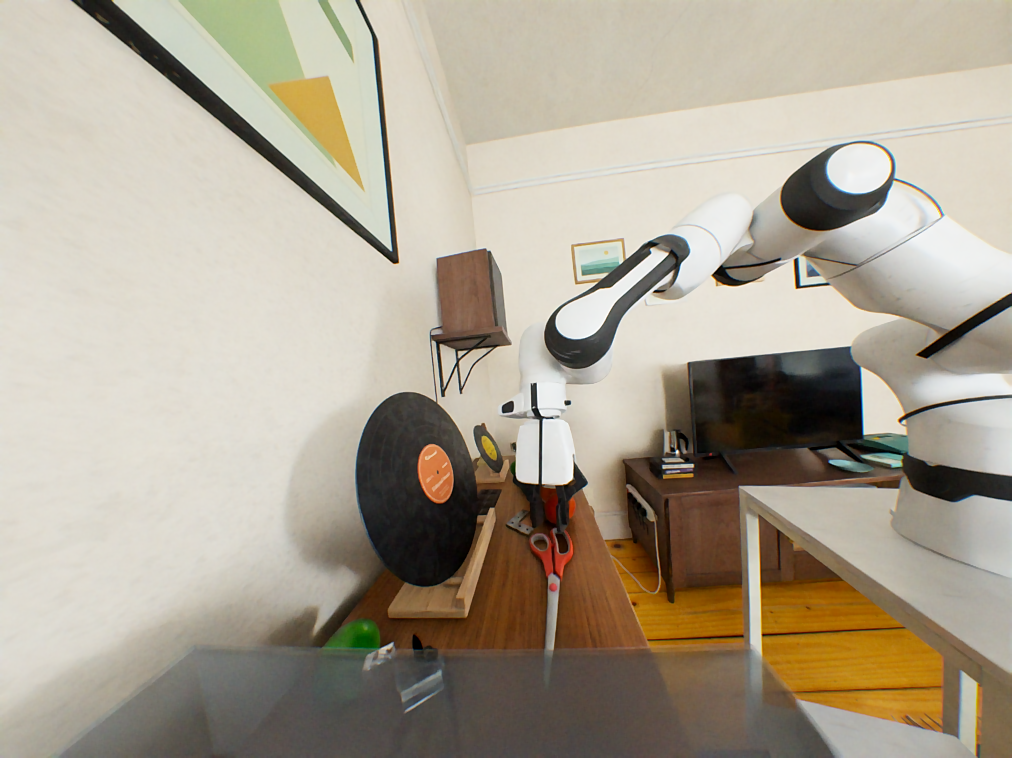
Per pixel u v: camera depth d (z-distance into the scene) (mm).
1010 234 1138
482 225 1344
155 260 164
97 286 140
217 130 205
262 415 225
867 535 340
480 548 334
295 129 274
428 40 824
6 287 113
